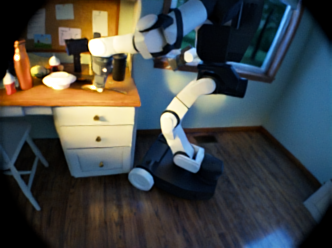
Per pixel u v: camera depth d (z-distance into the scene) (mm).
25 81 675
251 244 1015
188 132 1956
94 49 603
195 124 1923
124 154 1085
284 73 1853
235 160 1734
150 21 463
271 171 1698
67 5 871
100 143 963
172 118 1015
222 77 808
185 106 981
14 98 623
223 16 507
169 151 1399
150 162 1184
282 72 1832
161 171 1205
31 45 928
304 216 1260
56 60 866
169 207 1152
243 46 675
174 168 1255
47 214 897
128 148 1061
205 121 1945
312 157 1683
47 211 912
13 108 656
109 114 860
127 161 1138
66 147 901
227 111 1954
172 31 481
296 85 1862
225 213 1194
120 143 1012
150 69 1338
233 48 694
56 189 1054
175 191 1167
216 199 1286
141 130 1707
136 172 1124
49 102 676
